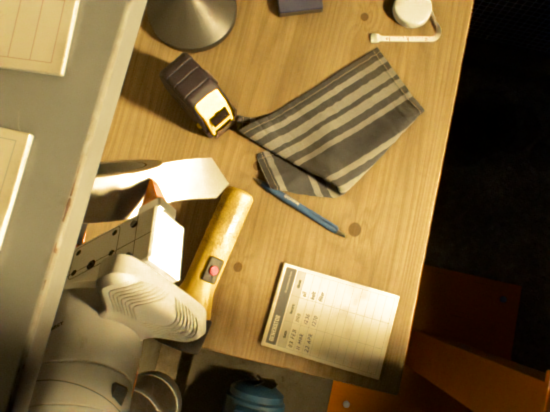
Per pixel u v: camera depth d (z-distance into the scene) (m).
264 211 0.657
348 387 1.457
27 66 0.240
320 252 0.649
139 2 0.258
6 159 0.233
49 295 0.233
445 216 1.540
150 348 1.352
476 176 1.557
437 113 0.675
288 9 0.685
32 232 0.232
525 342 1.485
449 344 1.143
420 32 0.692
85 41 0.246
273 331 0.631
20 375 0.224
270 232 0.653
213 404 1.416
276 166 0.662
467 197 1.548
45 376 0.301
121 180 0.420
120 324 0.337
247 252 0.649
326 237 0.652
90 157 0.243
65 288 0.356
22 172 0.235
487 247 1.526
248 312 0.638
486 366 0.924
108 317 0.331
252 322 0.637
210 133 0.665
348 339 0.629
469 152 1.568
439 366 1.173
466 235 1.531
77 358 0.309
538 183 1.553
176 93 0.599
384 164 0.665
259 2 0.699
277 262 0.647
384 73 0.682
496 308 1.487
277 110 0.675
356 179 0.647
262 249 0.650
